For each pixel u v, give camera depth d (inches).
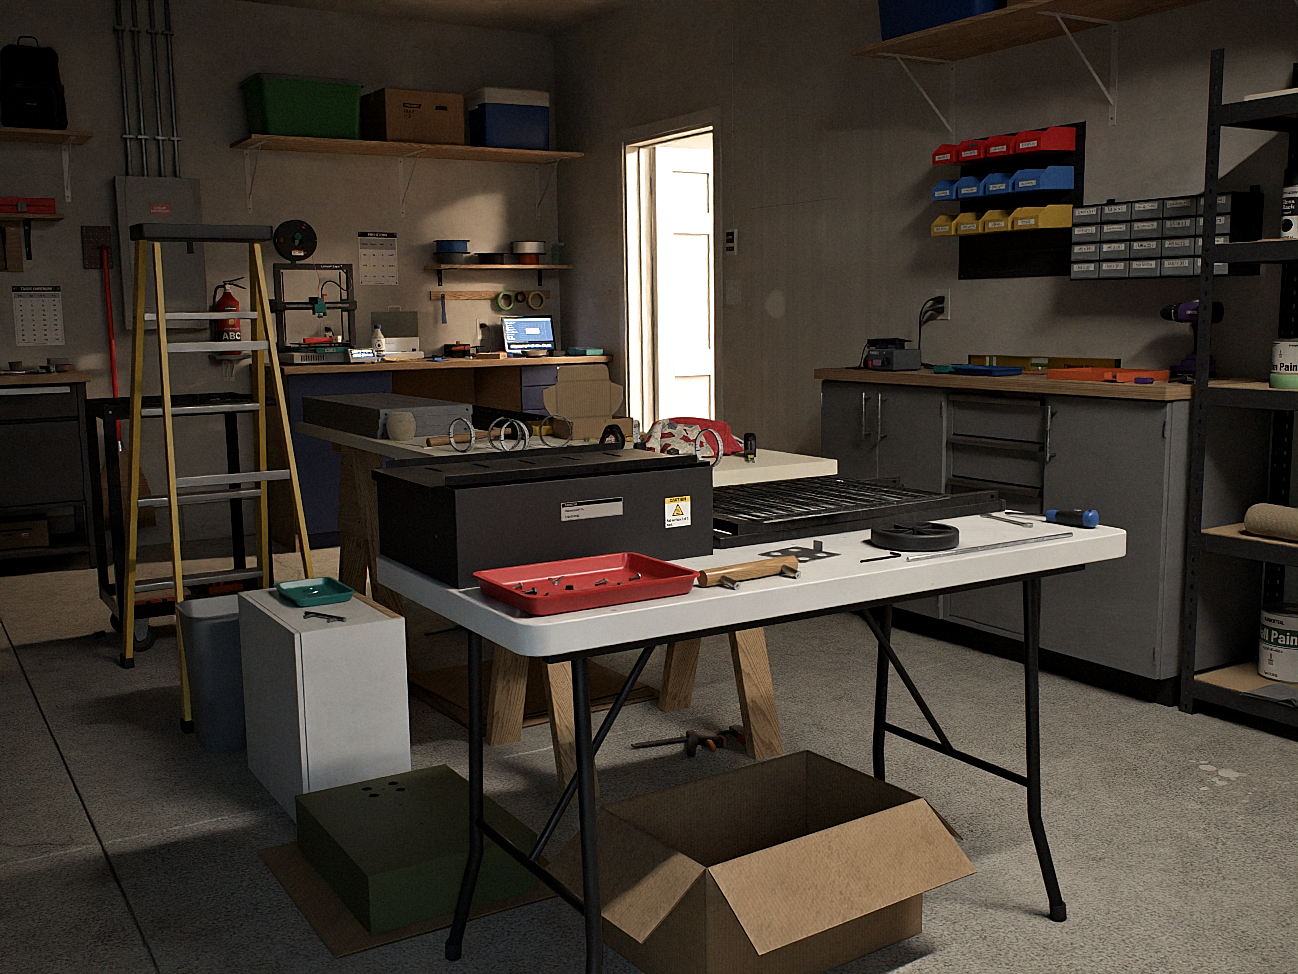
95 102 237.30
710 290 275.04
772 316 224.41
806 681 154.26
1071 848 106.01
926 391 166.99
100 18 236.13
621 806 90.97
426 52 269.33
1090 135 163.76
